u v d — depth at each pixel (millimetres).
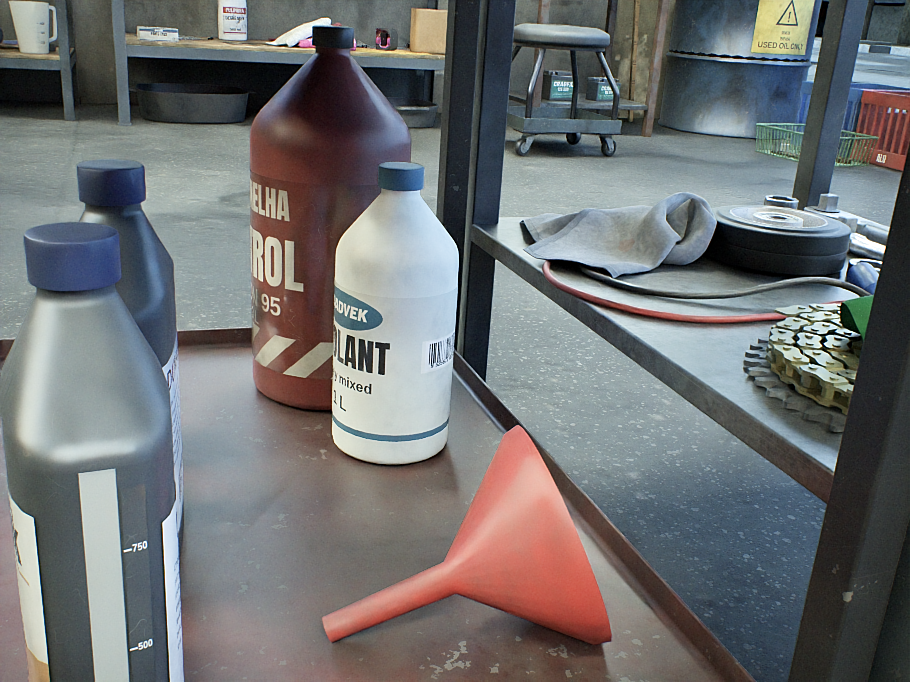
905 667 414
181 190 2125
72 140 2675
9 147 2502
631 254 805
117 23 2903
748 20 3601
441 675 474
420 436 677
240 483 645
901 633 415
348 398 672
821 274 793
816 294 748
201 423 729
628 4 4017
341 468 674
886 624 423
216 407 759
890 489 383
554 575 452
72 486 321
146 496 336
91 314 358
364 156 696
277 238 718
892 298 365
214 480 646
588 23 3989
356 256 636
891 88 3622
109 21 3403
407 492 647
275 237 719
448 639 501
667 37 4128
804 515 896
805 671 426
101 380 340
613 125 2979
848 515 394
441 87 3879
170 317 498
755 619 735
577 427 1051
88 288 356
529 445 475
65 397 332
